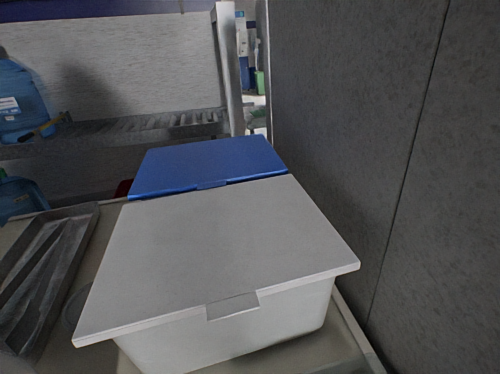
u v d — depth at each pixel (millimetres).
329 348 264
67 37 1461
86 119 1684
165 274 215
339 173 286
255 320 230
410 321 209
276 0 390
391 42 179
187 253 235
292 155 441
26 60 1465
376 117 208
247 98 5011
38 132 1293
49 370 262
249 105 1890
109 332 177
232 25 1216
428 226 174
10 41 1408
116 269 223
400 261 209
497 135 123
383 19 182
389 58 183
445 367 180
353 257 219
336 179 296
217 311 183
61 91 1576
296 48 345
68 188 1868
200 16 1568
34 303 308
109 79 1609
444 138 151
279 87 449
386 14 179
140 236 260
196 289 201
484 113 127
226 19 1198
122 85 1642
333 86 267
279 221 267
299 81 355
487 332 145
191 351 229
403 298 213
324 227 255
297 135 400
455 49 136
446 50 141
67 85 1569
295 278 204
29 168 1740
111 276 217
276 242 241
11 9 1347
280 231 254
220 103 1848
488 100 124
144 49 1578
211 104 1836
